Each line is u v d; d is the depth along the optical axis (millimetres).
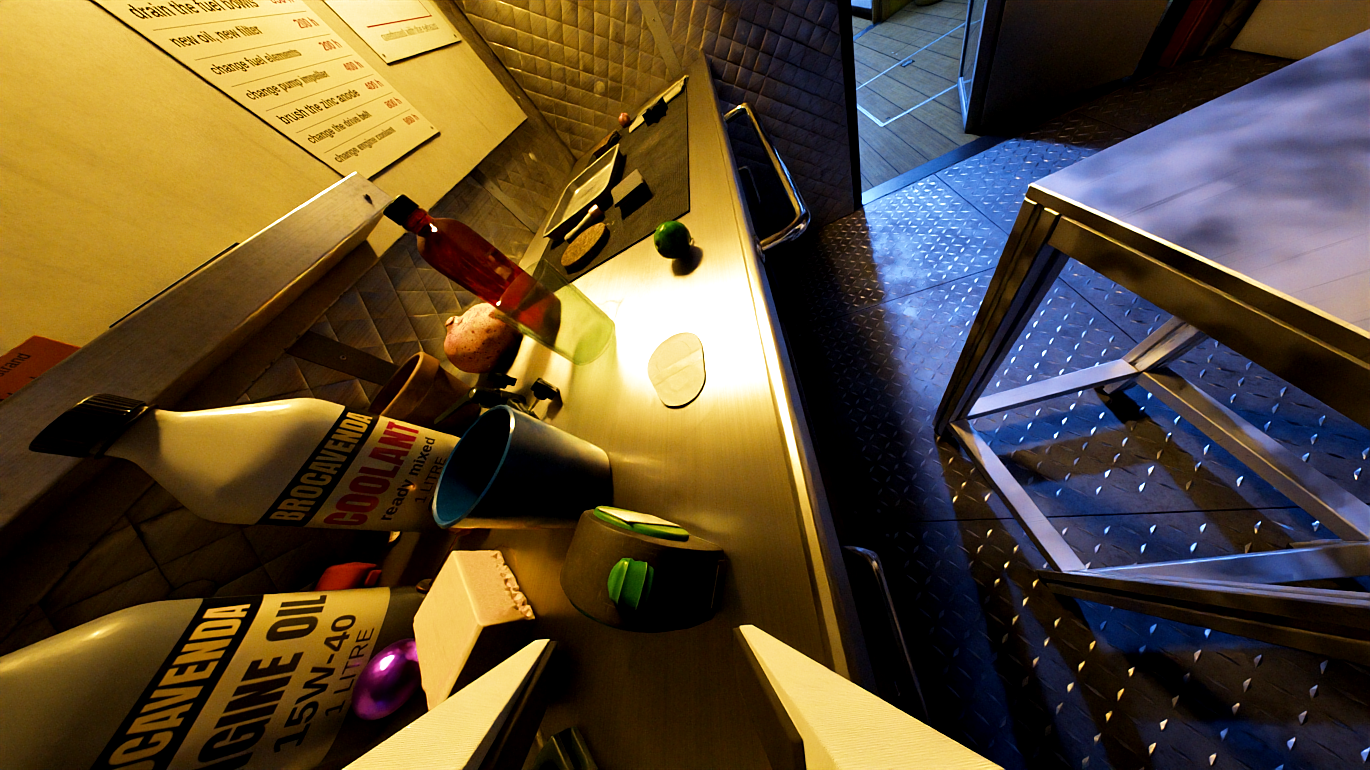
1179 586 304
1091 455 638
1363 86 188
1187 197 209
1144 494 577
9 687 127
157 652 155
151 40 347
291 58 464
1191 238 197
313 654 196
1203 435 574
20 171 262
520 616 187
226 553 311
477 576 203
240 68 409
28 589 223
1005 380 781
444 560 262
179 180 341
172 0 369
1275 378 561
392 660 203
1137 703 478
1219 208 197
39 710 128
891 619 178
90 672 139
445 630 181
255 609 188
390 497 266
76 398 206
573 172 1088
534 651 61
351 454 250
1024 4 943
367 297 481
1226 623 272
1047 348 768
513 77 986
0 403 184
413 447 288
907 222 1198
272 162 415
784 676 52
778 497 153
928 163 1296
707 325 251
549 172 1018
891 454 833
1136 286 232
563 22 879
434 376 359
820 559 121
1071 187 254
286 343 381
